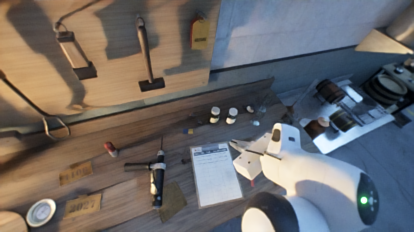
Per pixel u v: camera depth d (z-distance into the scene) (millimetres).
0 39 486
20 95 578
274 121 1161
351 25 1191
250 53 1000
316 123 1226
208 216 774
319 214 268
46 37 528
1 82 574
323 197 257
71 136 899
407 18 1170
